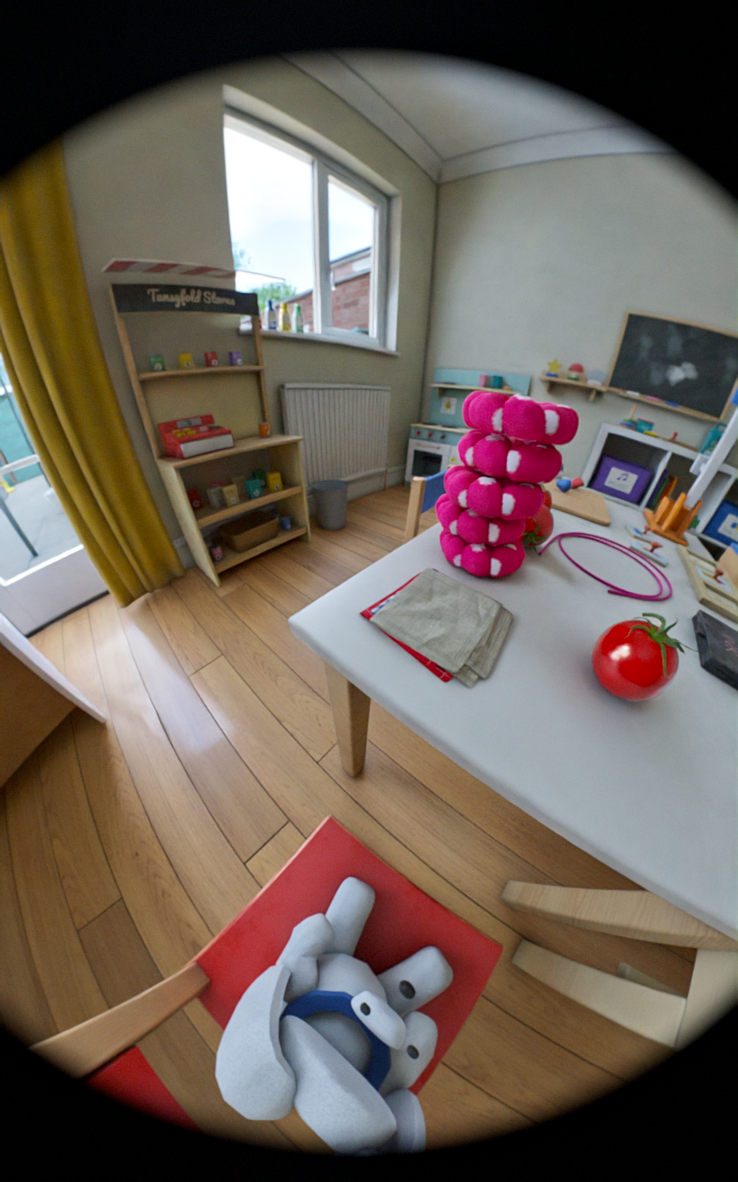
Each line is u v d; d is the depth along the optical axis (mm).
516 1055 164
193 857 434
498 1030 204
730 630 202
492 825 498
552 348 1247
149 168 320
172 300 618
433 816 523
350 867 263
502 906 373
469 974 169
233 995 149
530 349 1333
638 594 273
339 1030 93
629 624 162
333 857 271
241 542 1190
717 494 846
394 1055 83
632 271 720
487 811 523
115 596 942
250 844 469
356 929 192
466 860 449
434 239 1203
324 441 1459
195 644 894
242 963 176
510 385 1527
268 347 1023
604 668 167
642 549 368
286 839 484
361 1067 74
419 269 1291
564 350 1210
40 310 366
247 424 1131
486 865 437
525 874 413
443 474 732
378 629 233
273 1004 84
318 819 519
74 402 562
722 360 667
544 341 1251
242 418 1098
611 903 183
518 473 207
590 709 169
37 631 921
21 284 287
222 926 343
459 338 1567
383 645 219
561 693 181
